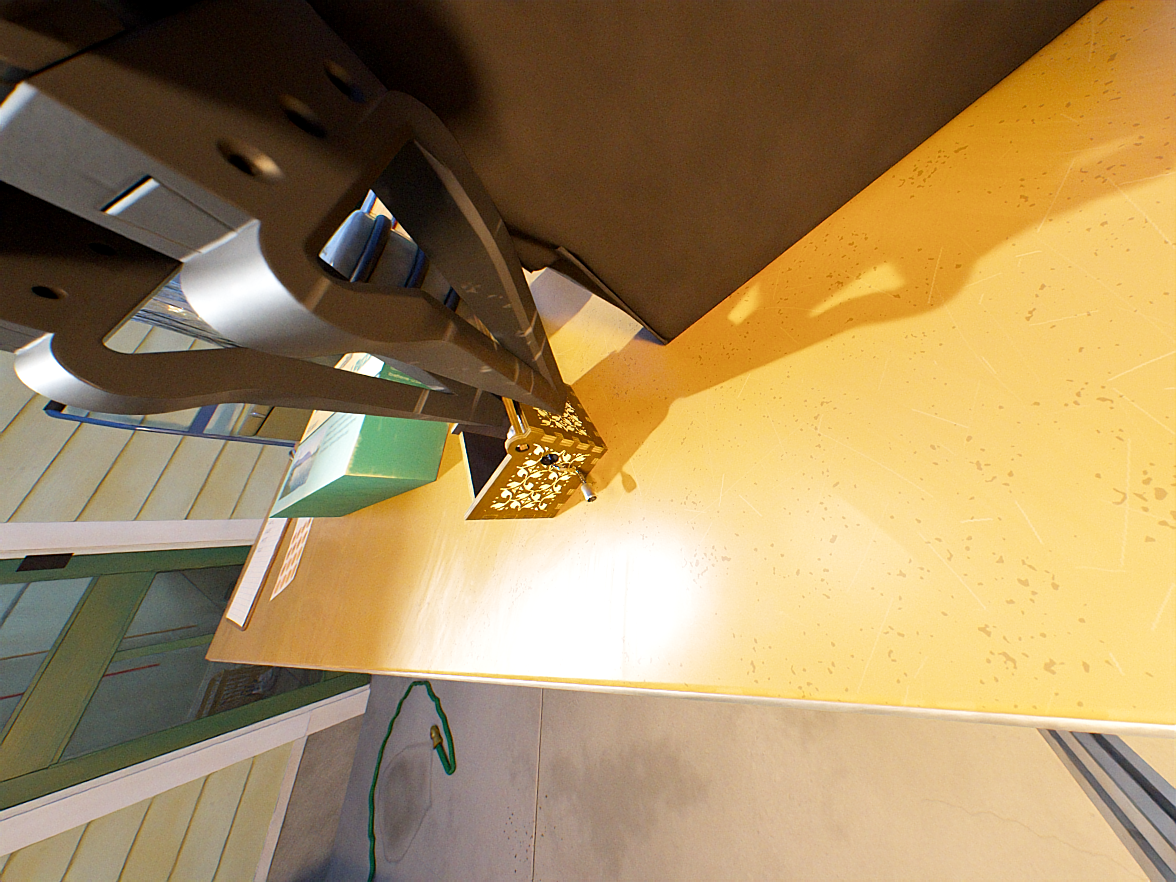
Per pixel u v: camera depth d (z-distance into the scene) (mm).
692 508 113
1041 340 75
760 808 665
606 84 66
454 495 217
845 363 99
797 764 654
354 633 240
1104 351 69
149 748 1216
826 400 98
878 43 76
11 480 1152
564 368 187
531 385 87
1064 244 78
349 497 261
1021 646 63
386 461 217
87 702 1151
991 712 64
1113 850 441
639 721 860
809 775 638
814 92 80
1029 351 76
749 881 641
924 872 525
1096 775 222
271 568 471
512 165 71
